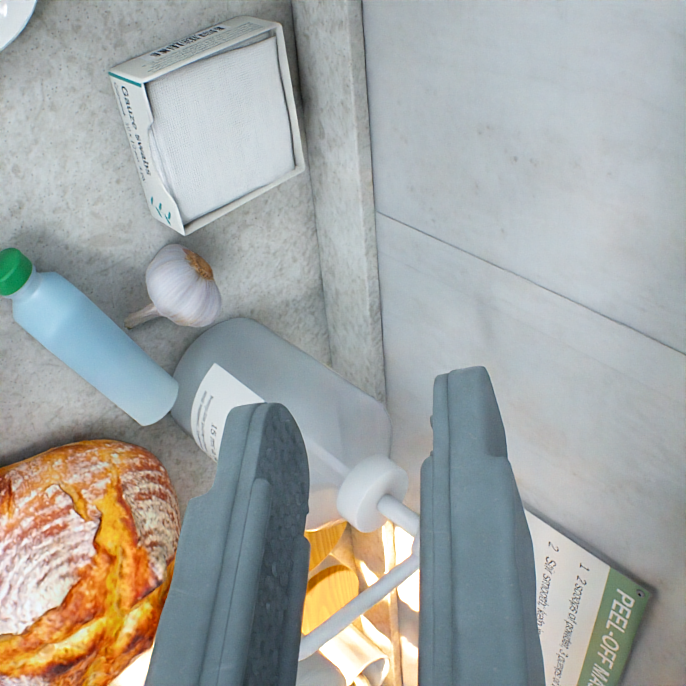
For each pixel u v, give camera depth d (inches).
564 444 21.90
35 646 18.64
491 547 4.81
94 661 20.02
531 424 22.62
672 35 13.80
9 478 19.43
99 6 17.05
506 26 16.57
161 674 4.91
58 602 18.50
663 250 16.29
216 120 19.02
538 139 17.45
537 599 26.60
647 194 15.93
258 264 24.13
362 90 20.78
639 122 15.25
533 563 5.65
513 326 21.19
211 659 4.91
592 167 16.68
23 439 20.66
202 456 26.08
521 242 19.44
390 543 33.36
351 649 34.00
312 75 21.50
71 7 16.61
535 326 20.41
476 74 17.89
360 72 20.44
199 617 5.13
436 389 5.94
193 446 25.56
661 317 17.18
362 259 24.03
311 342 27.56
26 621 18.23
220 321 24.03
